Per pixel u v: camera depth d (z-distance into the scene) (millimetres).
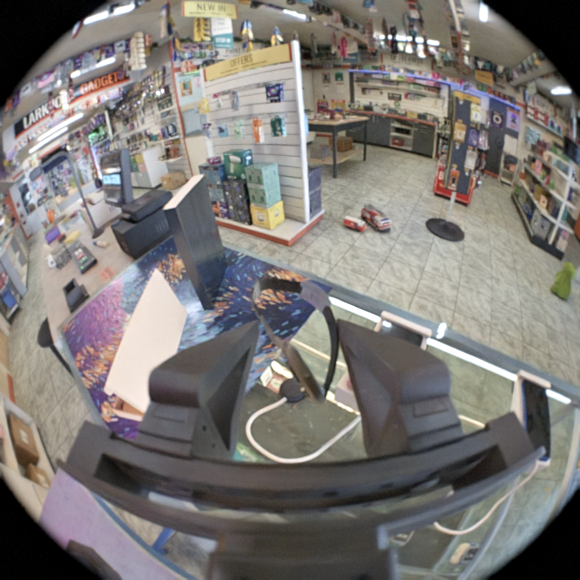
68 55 668
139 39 1201
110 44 1096
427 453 52
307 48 4354
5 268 1766
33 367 1345
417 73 3557
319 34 3080
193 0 943
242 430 700
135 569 132
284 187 2213
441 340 389
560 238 1780
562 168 1308
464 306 1602
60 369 1372
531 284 1679
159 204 657
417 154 4832
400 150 5022
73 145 4618
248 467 56
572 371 943
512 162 3420
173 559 548
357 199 2927
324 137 6238
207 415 73
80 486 246
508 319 1452
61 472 251
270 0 1158
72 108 1994
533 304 1507
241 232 2518
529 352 1209
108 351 393
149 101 2911
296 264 2070
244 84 1640
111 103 2900
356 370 115
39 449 736
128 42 1287
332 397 765
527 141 2854
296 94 1512
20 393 1102
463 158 1686
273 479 50
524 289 1646
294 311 441
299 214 2325
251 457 549
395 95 4383
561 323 1289
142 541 217
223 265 522
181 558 567
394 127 4935
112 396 325
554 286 1511
